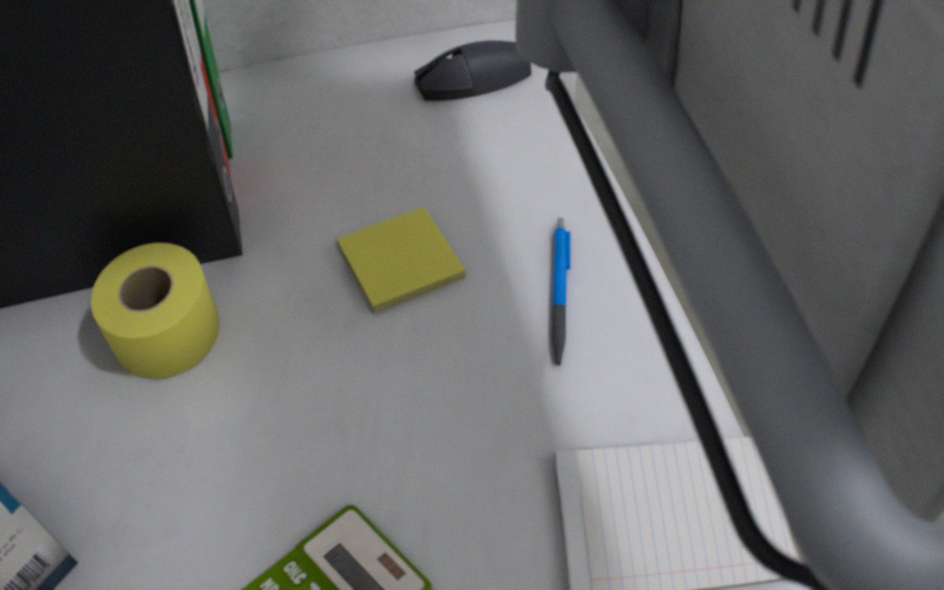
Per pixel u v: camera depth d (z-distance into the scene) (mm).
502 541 539
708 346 1711
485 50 795
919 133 196
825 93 232
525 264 679
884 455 286
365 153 759
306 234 700
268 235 699
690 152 265
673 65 344
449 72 789
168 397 603
